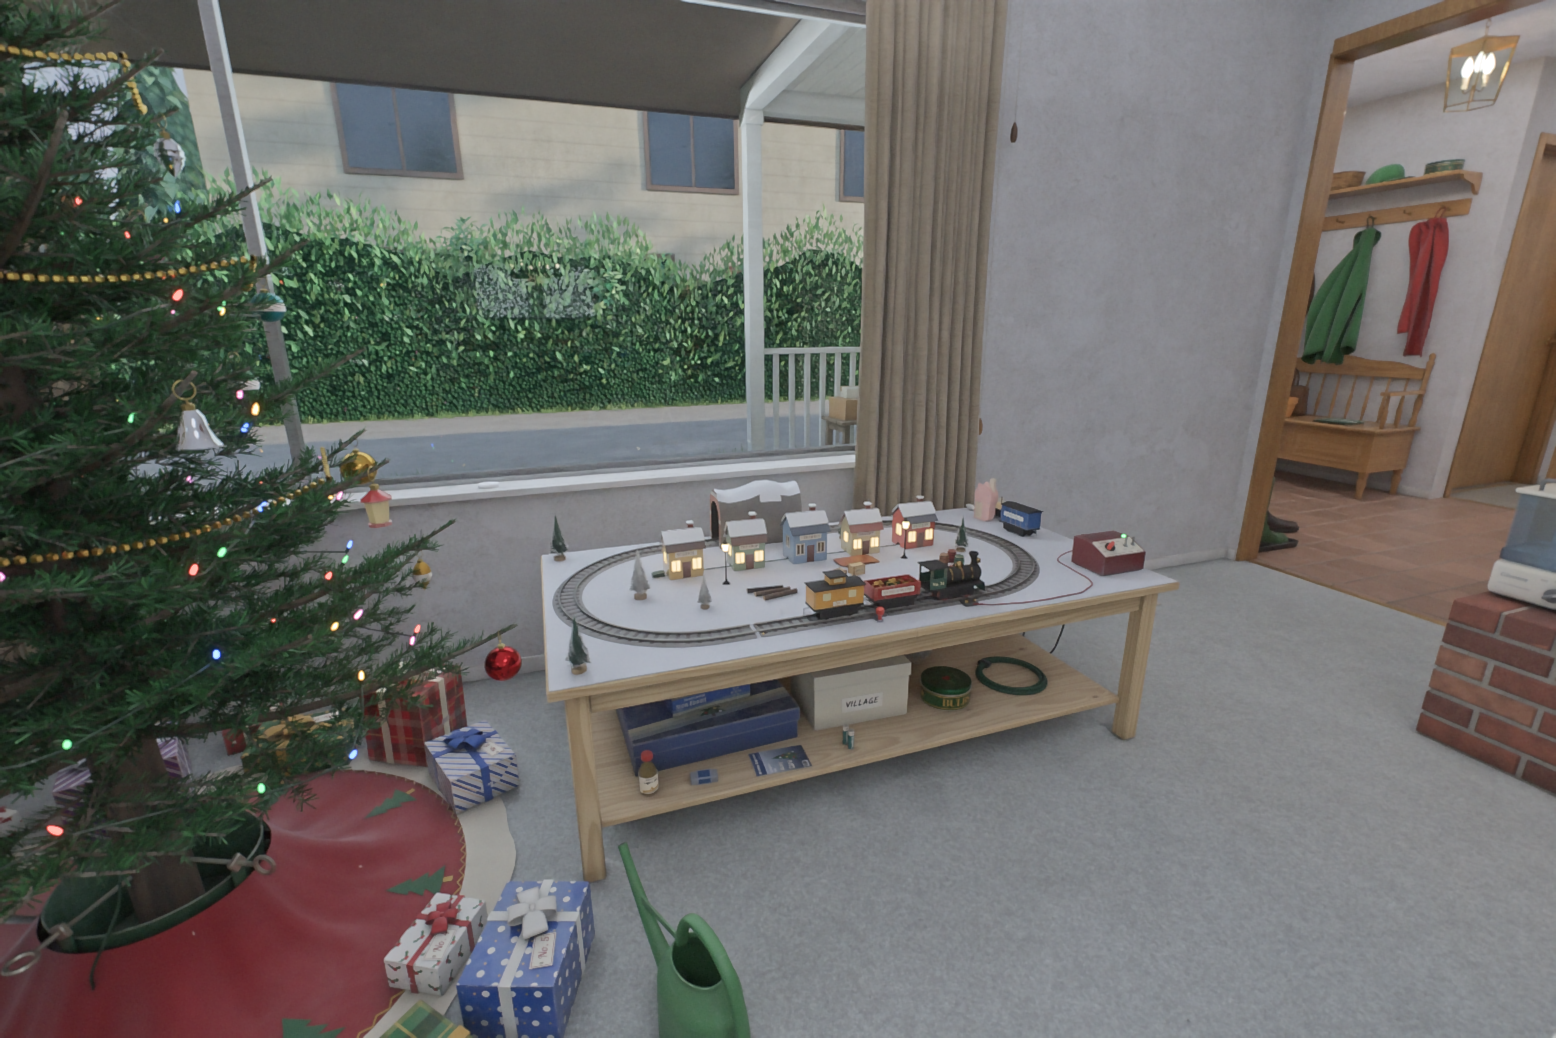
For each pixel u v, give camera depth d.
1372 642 2.319
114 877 1.226
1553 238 4.061
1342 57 2.549
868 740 1.605
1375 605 2.620
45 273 0.828
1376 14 2.410
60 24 0.850
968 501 2.449
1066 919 1.252
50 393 0.957
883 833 1.468
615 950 1.197
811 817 1.518
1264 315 2.860
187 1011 1.029
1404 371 4.198
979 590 1.599
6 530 0.791
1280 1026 1.057
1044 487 2.694
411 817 1.516
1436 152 3.966
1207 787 1.604
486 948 1.069
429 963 1.103
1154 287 2.623
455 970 1.143
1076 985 1.127
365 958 1.176
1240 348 2.862
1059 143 2.325
